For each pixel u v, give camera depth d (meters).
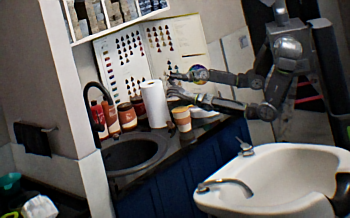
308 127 4.499
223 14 3.763
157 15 3.335
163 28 3.093
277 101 2.388
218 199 1.831
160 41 3.119
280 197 2.073
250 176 2.046
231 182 1.888
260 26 4.997
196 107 2.806
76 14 2.737
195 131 2.607
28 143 2.303
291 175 2.093
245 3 5.065
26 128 2.299
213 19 3.687
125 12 2.820
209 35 3.645
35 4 2.097
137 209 2.281
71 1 2.599
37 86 2.253
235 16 3.849
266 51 2.775
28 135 2.295
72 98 2.137
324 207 1.648
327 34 2.419
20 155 2.526
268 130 3.958
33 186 2.443
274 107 2.394
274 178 2.094
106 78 2.968
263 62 2.799
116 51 3.029
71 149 2.157
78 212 2.097
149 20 3.119
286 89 2.393
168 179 2.414
